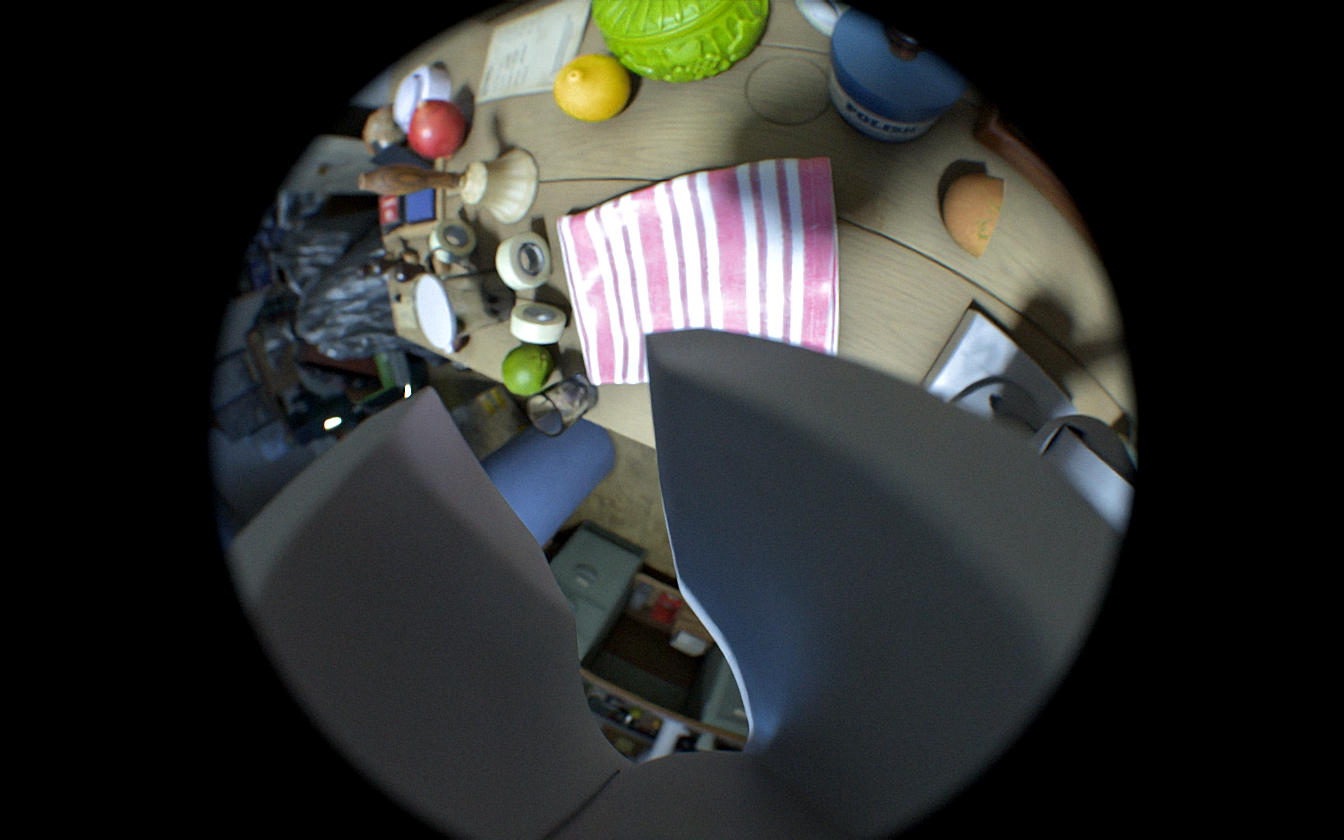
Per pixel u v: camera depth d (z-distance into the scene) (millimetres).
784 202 147
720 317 213
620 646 1709
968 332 135
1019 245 95
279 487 1305
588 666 1494
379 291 457
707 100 132
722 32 74
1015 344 119
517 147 192
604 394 313
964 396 150
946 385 159
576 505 1256
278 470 1286
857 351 193
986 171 83
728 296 203
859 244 155
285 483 1368
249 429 888
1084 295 76
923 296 151
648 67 105
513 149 194
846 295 177
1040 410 124
